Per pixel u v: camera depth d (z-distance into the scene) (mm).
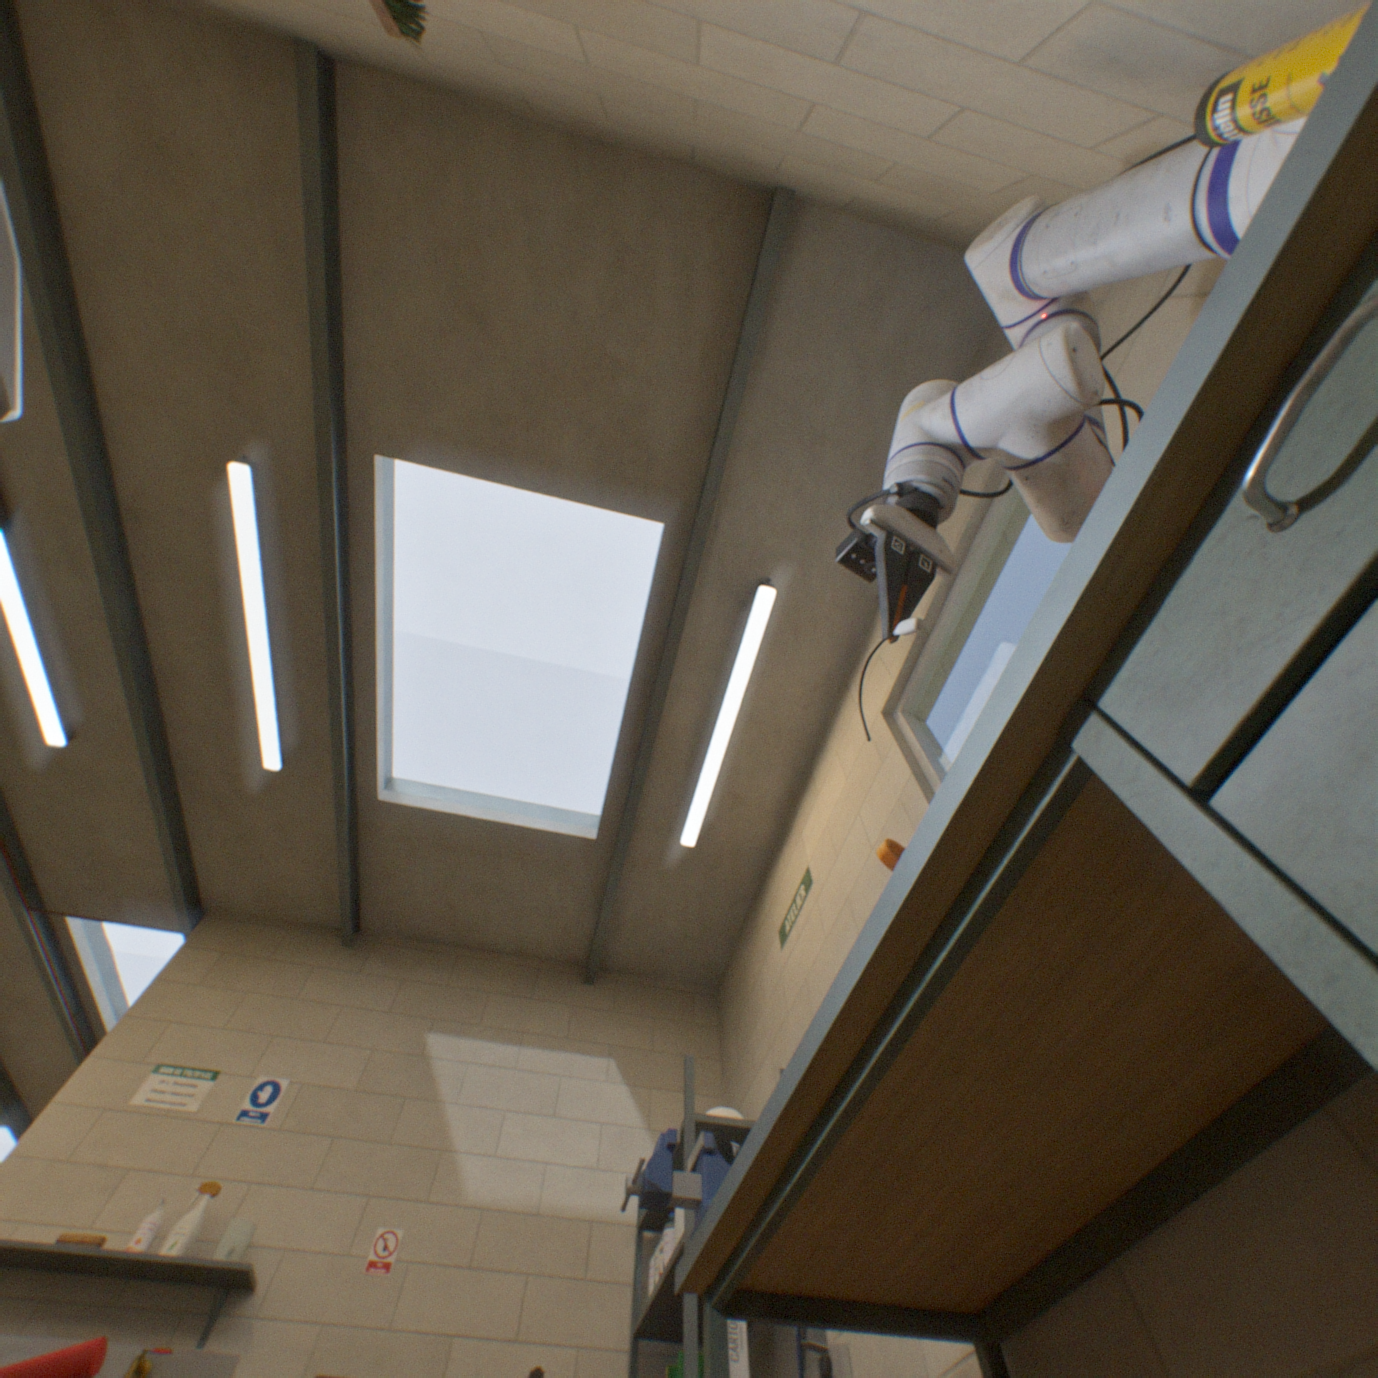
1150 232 780
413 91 1969
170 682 3023
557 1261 2770
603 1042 3652
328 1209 2739
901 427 848
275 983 3502
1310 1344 819
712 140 1722
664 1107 3425
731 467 2521
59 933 3913
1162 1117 930
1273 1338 858
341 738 3034
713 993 4099
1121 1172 1012
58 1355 724
